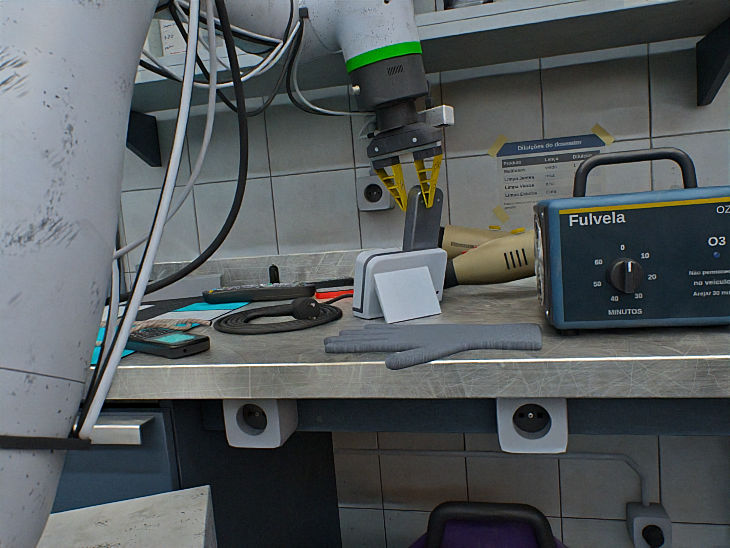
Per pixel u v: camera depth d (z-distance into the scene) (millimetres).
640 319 577
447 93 1157
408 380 563
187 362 631
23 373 201
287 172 1256
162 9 550
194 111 1288
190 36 291
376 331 668
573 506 1205
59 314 215
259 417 671
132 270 1377
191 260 1337
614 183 1106
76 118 231
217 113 1276
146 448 666
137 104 1170
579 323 591
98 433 642
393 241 1221
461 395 553
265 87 1114
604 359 518
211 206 1308
